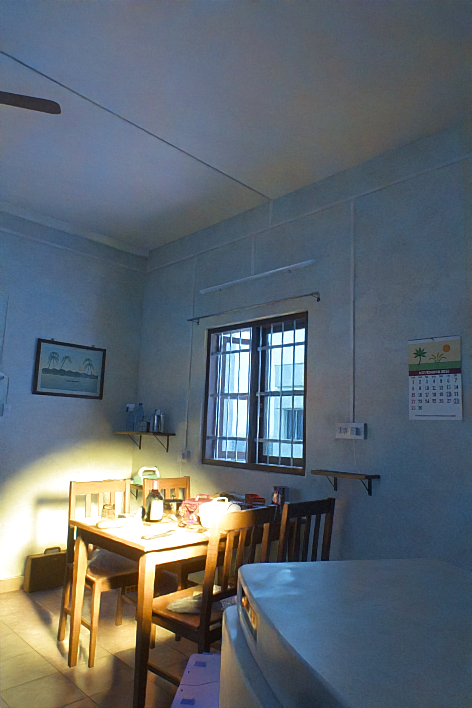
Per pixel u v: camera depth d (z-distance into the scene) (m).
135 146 2.990
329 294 3.120
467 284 2.499
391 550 2.600
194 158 3.078
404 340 2.707
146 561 2.180
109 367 4.390
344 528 2.819
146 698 2.280
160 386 4.318
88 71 2.371
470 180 2.560
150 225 4.153
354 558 2.749
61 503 3.979
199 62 2.284
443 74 2.299
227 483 3.554
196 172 3.265
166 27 2.092
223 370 3.967
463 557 2.339
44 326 3.995
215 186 3.443
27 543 3.763
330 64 2.264
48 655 2.664
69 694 2.288
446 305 2.563
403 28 2.049
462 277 2.523
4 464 3.690
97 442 4.248
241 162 3.122
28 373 3.873
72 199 3.730
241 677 0.790
